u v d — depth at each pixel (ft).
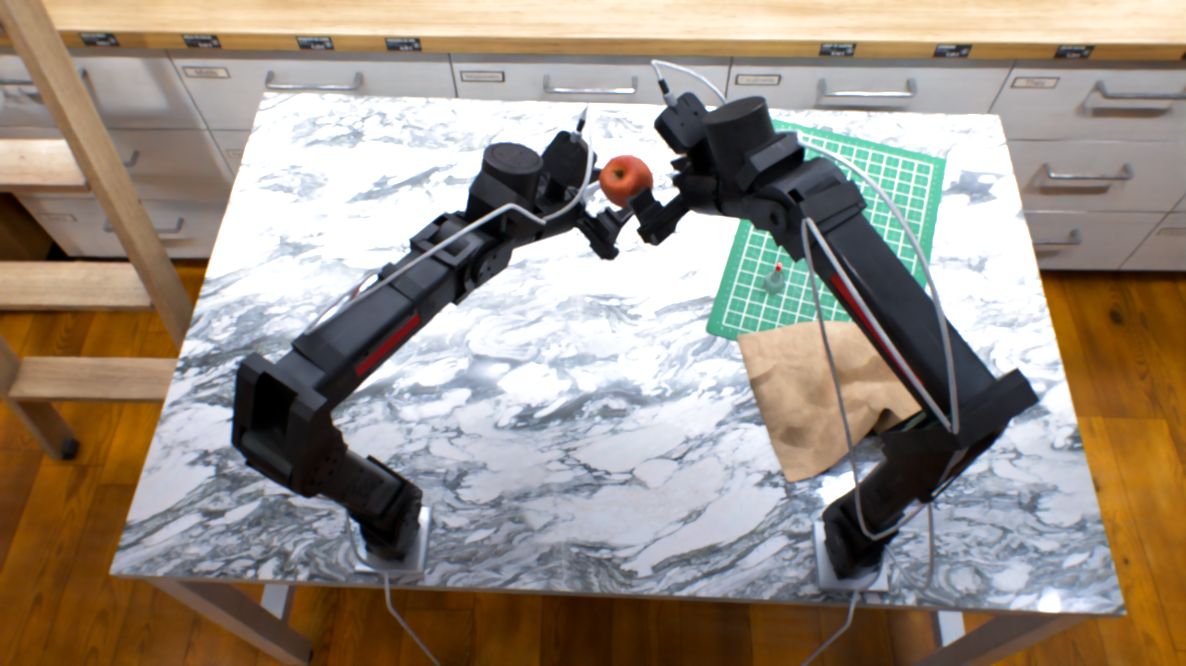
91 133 4.345
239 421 2.561
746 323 4.303
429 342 4.250
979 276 4.459
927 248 4.535
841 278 2.532
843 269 2.505
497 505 3.839
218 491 3.866
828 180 2.561
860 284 2.486
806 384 4.077
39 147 4.539
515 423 4.036
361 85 5.348
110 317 7.051
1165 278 7.287
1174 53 4.983
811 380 4.083
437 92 5.389
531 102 5.055
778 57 5.119
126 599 5.935
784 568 3.705
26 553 6.090
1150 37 4.941
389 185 4.741
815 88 5.323
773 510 3.833
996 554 3.741
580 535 3.773
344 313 2.642
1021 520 3.816
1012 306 4.369
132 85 5.377
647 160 4.838
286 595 5.239
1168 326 7.053
